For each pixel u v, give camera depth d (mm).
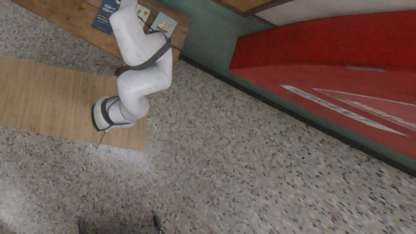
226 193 1755
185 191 1749
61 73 1374
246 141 1848
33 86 1353
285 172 1809
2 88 1349
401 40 802
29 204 1719
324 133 1890
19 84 1356
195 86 1963
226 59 1616
